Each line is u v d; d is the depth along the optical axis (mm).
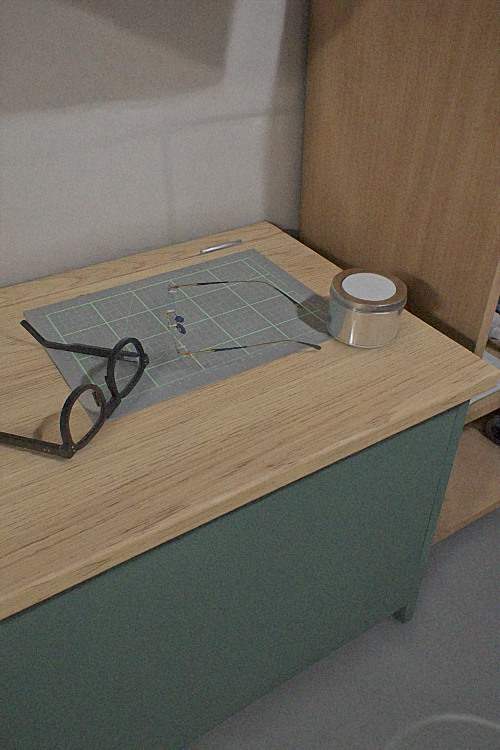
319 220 880
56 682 532
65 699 551
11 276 744
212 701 704
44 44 638
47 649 502
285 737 777
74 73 666
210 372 602
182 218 824
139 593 528
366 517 670
